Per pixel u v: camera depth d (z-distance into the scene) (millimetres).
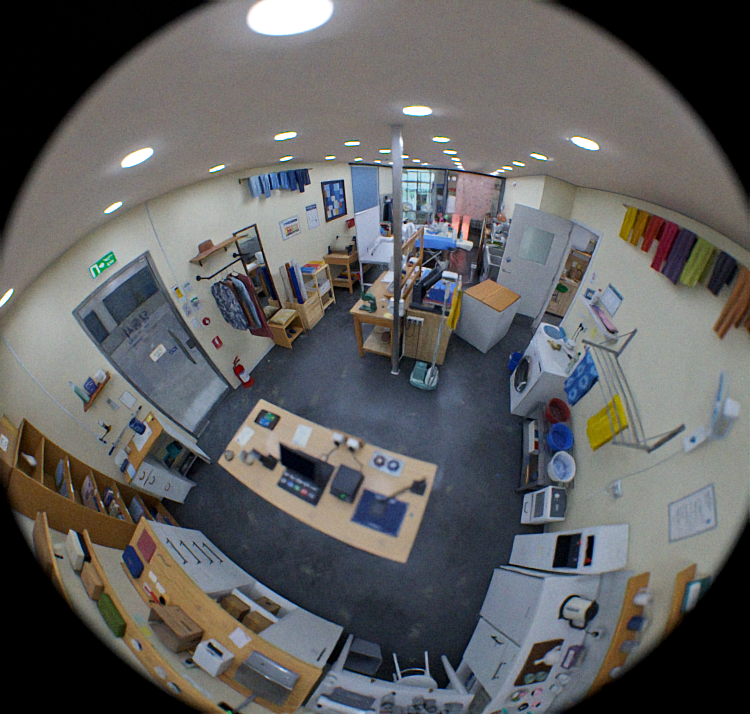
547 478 1380
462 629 804
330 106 545
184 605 377
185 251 1508
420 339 2649
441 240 4205
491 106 440
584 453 1319
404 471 1191
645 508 450
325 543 1485
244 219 2055
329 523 974
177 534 938
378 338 3058
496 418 2332
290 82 274
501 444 2100
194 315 1863
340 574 1277
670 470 389
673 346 564
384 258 3826
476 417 2365
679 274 423
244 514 1592
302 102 449
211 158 784
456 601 1034
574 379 1301
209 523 1437
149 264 1205
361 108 612
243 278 1979
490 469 1921
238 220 1981
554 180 1775
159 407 1597
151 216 988
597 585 407
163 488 1285
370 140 1421
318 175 2896
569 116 267
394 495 809
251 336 2824
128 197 526
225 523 1481
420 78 317
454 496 1772
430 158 2812
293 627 643
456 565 1293
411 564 1344
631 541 411
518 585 778
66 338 495
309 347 3268
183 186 1138
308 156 1936
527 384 2038
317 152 1766
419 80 331
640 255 835
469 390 2635
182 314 1709
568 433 1543
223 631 346
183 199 1217
